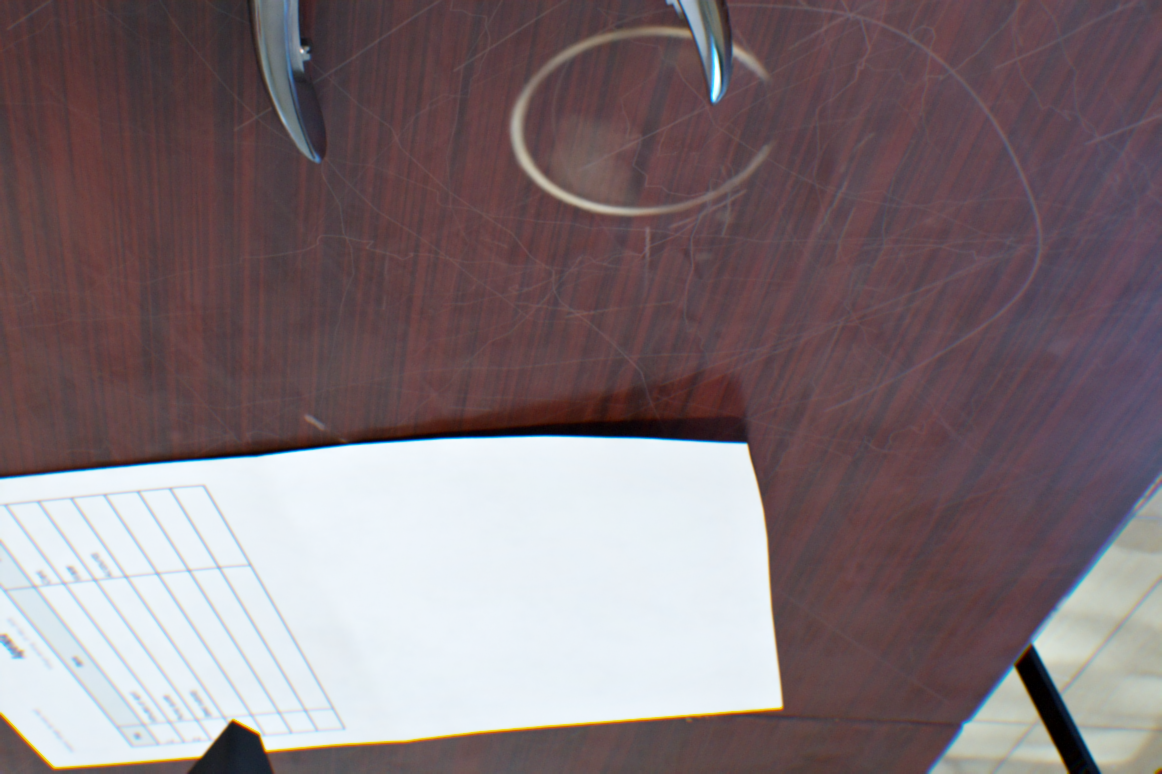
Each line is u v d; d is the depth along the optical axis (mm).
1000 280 408
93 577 521
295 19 325
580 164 377
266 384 444
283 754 627
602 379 441
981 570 517
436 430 460
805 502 487
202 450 468
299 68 336
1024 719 2343
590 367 437
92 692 582
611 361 435
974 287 410
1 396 449
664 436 461
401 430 460
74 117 367
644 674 571
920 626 545
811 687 580
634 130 369
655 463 458
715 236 396
